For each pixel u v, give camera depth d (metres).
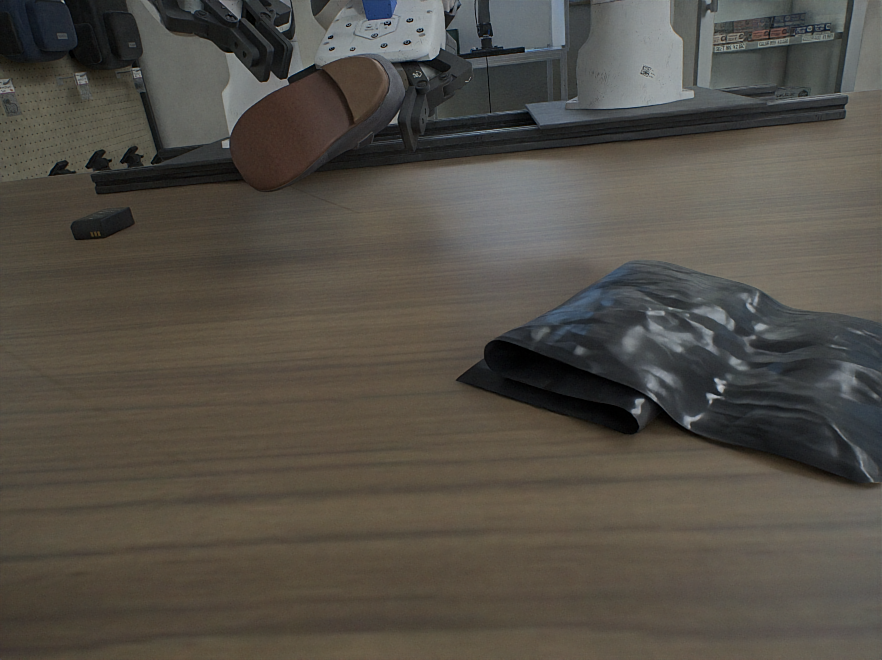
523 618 0.177
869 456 0.216
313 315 0.403
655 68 0.883
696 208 0.529
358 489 0.237
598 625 0.172
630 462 0.234
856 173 0.575
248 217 0.685
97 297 0.486
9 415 0.323
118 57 2.311
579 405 0.268
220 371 0.343
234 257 0.547
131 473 0.264
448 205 0.634
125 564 0.214
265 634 0.182
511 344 0.311
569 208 0.573
